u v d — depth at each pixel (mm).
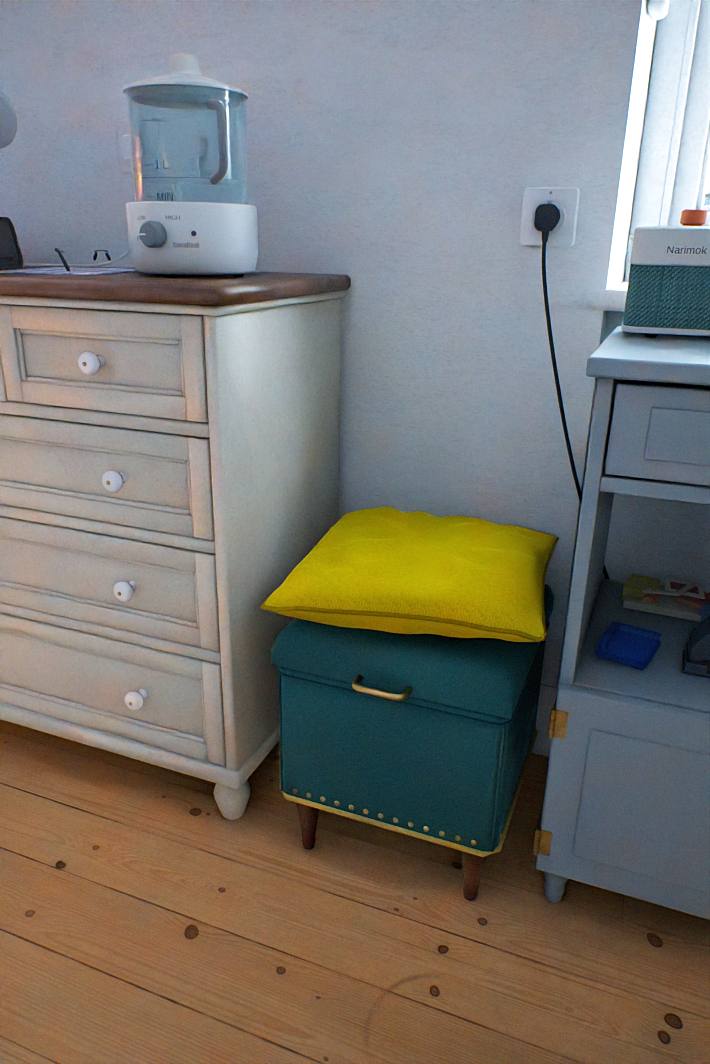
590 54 1084
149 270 1087
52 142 1445
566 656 979
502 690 970
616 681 991
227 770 1210
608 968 1031
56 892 1135
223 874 1173
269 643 1248
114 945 1052
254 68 1263
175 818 1284
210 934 1071
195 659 1169
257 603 1187
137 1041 927
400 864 1197
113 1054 912
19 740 1475
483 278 1235
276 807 1313
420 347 1310
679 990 1002
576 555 931
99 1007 967
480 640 1032
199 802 1321
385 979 1010
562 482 1294
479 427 1316
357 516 1195
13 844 1223
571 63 1095
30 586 1258
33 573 1246
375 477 1420
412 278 1277
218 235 1062
